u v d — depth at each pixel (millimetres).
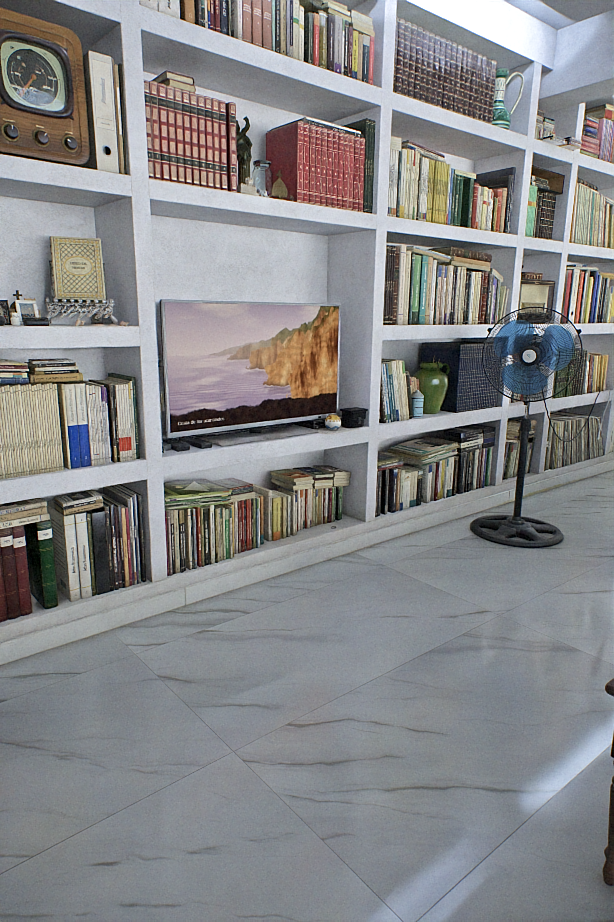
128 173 1987
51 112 1817
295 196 2437
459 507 3461
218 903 1212
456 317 3186
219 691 1869
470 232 3092
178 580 2380
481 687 1908
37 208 2119
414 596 2510
